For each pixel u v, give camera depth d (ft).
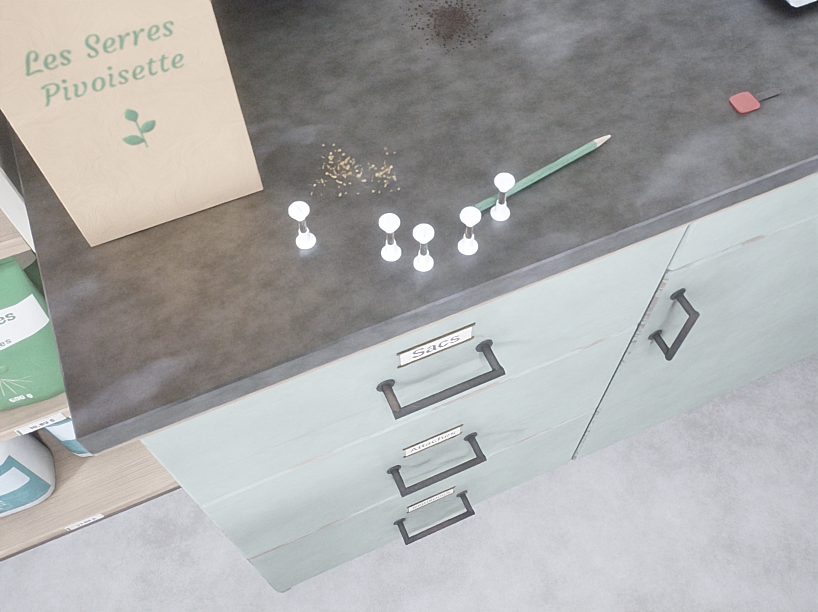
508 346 2.624
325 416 2.460
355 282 1.969
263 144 2.226
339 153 2.204
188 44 1.661
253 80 2.367
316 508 3.174
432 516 4.096
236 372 1.838
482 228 2.056
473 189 2.127
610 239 2.050
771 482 4.672
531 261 1.997
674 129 2.237
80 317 1.924
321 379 2.235
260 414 2.254
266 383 1.900
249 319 1.915
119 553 4.495
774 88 2.312
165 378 1.831
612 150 2.197
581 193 2.115
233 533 2.997
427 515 4.034
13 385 3.138
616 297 2.672
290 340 1.882
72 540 4.538
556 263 2.032
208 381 1.826
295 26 2.498
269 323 1.908
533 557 4.454
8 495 4.087
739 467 4.724
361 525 3.663
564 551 4.470
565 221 2.065
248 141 1.963
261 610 4.319
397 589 4.370
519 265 1.991
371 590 4.369
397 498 3.548
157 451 2.172
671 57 2.399
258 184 2.107
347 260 2.006
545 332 2.660
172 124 1.818
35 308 2.913
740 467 4.724
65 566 4.460
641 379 3.636
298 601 4.342
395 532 4.043
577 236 2.038
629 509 4.595
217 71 1.749
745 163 2.165
